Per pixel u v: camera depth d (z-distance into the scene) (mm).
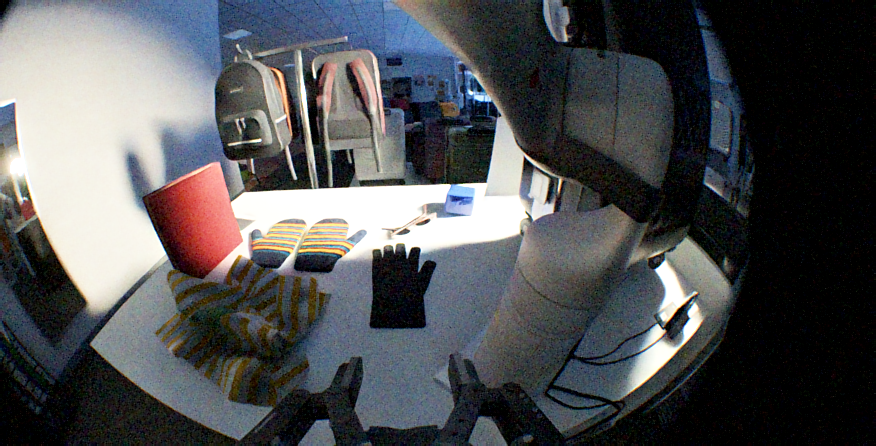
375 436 69
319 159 4847
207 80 2472
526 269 138
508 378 152
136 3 1104
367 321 331
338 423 74
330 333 314
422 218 565
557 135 96
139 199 1626
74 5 463
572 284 100
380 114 1015
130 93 1412
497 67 71
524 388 149
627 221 67
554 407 135
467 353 240
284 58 8724
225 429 160
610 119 66
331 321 336
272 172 4328
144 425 470
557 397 146
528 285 134
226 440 568
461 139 1666
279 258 479
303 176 3917
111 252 1267
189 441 498
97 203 1174
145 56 1470
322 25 5056
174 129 2043
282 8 3542
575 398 130
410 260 447
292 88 12390
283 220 633
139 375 195
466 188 604
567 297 105
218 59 2611
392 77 11102
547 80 90
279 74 1071
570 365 178
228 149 928
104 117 1184
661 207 158
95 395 459
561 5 173
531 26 54
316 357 276
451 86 11384
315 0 3411
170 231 361
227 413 182
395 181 2544
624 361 129
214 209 472
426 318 323
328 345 294
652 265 236
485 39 58
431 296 363
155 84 1688
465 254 449
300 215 674
